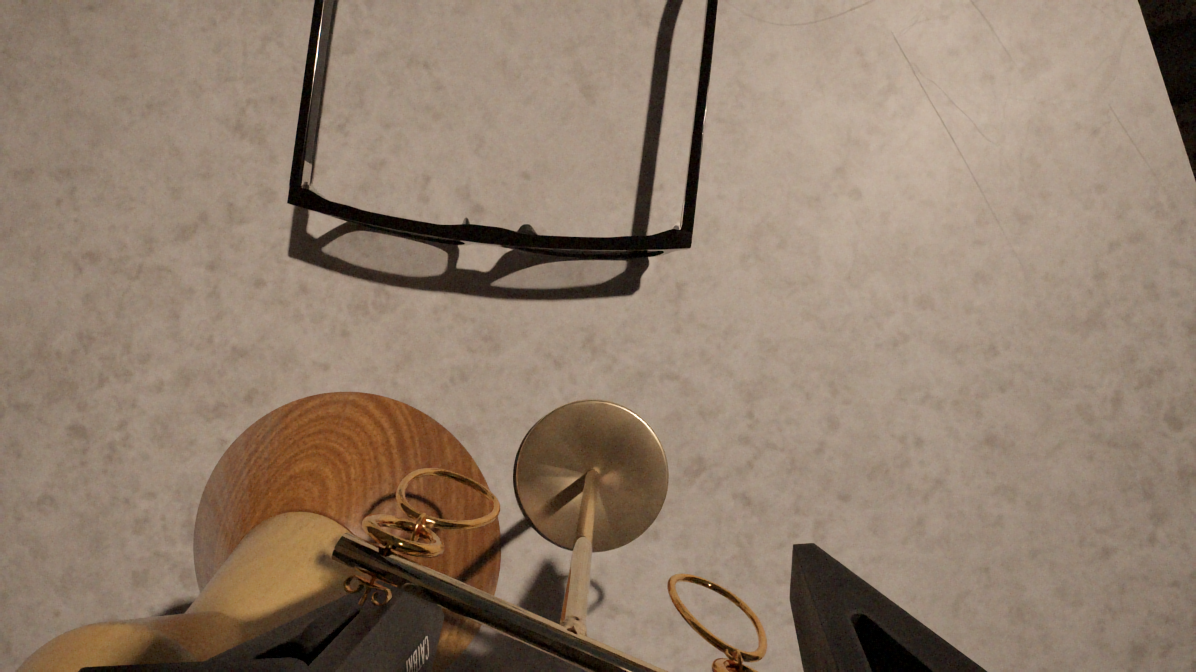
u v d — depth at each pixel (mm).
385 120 238
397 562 106
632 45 235
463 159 237
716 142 234
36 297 242
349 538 107
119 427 241
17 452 242
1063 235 229
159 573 240
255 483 214
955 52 231
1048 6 230
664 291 234
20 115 243
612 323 234
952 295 230
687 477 233
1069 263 229
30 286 242
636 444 230
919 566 230
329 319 238
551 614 234
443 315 237
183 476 240
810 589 109
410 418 232
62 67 243
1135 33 229
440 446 230
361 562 106
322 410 230
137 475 240
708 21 202
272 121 240
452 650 230
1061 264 229
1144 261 228
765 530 232
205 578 224
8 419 242
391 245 238
